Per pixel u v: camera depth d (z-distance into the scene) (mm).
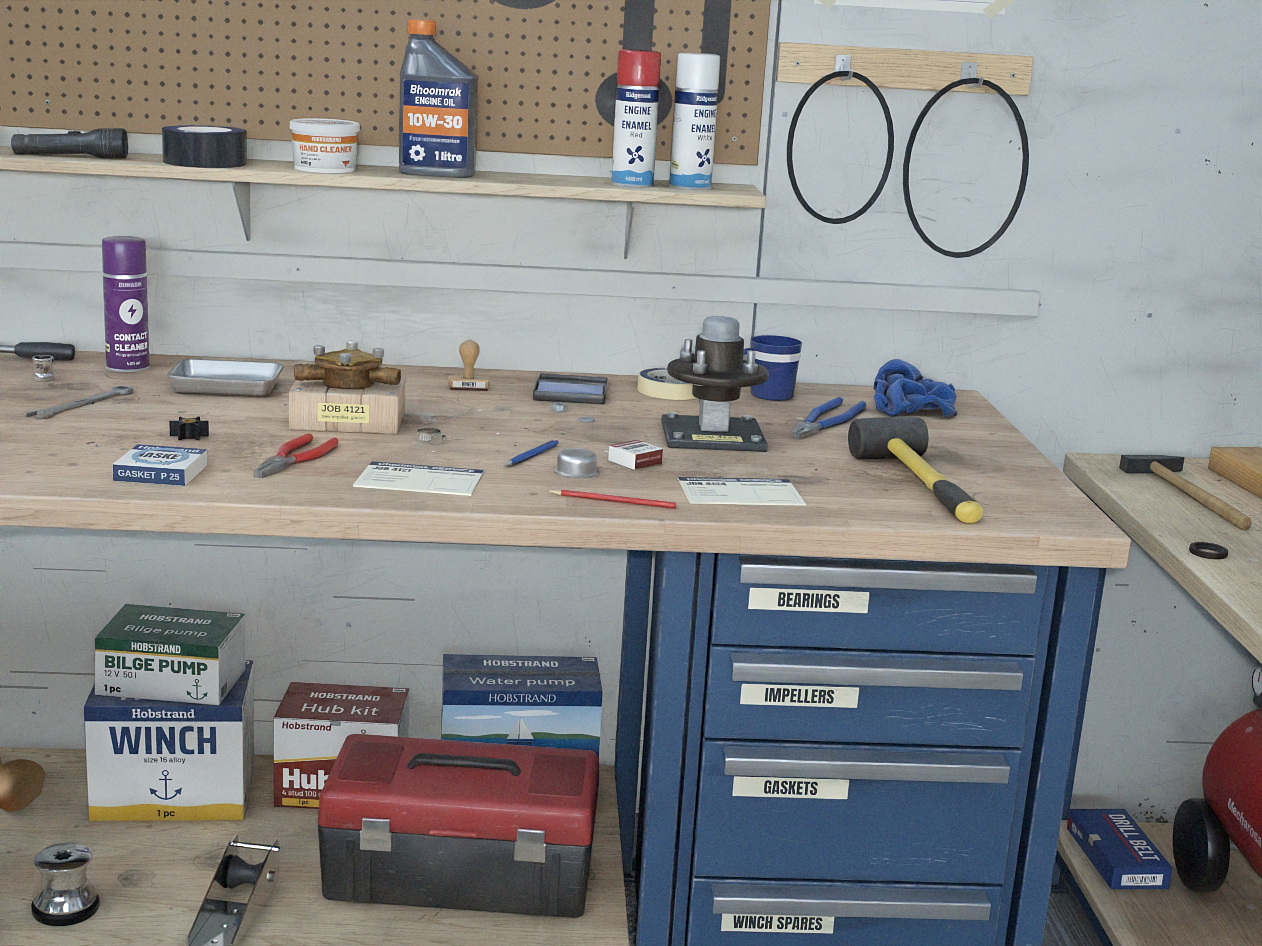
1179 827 2729
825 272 2664
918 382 2572
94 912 2341
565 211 2616
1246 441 2783
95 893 2354
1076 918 2855
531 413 2418
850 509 2059
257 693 2840
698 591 2052
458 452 2203
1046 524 2045
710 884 2156
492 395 2507
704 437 2298
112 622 2602
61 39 2482
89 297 2624
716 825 2131
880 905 2138
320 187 2588
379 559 2777
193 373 2505
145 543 2750
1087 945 2776
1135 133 2620
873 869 2160
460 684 2647
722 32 2522
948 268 2671
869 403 2592
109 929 2310
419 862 2381
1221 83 2602
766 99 2578
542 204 2611
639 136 2470
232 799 2608
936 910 2144
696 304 2671
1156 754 2953
